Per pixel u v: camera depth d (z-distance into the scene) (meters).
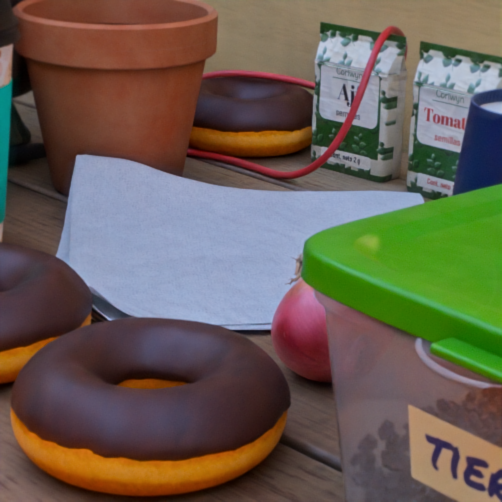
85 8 0.868
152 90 0.791
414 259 0.450
